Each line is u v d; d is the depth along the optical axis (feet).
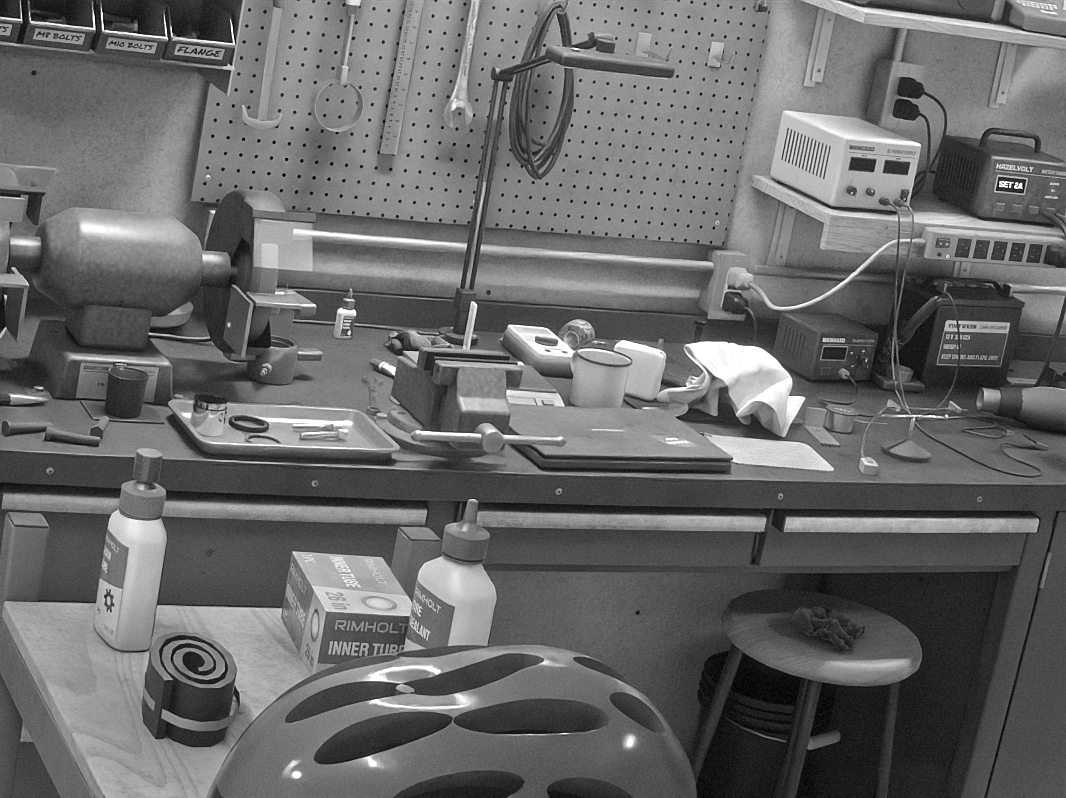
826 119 13.288
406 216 12.604
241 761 3.770
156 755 4.291
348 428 10.757
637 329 13.321
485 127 12.693
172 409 10.357
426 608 4.688
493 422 10.419
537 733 4.165
